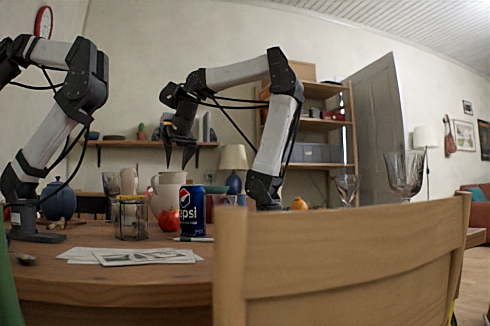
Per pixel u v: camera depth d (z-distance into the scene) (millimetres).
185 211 693
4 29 1003
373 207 276
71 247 515
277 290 251
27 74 1417
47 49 558
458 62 4228
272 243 253
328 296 277
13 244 466
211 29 3019
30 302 340
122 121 2707
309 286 257
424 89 3868
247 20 3143
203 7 3014
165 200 932
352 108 2827
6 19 996
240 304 244
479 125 4294
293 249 256
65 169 2474
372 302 287
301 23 3337
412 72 3821
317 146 2714
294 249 257
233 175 2748
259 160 777
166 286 343
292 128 820
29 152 540
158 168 2772
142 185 2719
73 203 911
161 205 932
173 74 2875
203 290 355
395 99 2493
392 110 2556
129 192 924
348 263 266
